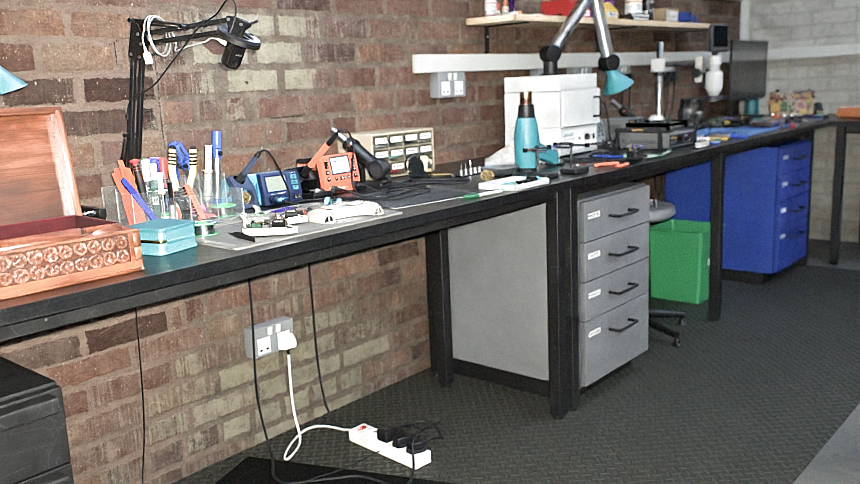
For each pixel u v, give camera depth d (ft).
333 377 8.471
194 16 6.842
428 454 7.223
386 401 8.682
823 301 11.649
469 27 9.629
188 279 4.418
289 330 7.776
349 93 8.265
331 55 8.033
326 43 7.969
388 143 8.179
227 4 7.076
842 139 13.301
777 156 12.196
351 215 5.775
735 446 7.316
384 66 8.604
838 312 11.109
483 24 9.574
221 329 7.345
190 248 4.930
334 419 8.076
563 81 9.256
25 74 5.869
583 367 8.234
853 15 14.759
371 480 6.968
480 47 9.824
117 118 6.412
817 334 10.244
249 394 7.657
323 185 6.995
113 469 6.675
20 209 4.602
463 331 9.211
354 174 7.248
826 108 15.315
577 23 9.725
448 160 9.562
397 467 7.186
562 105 9.230
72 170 4.746
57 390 4.054
